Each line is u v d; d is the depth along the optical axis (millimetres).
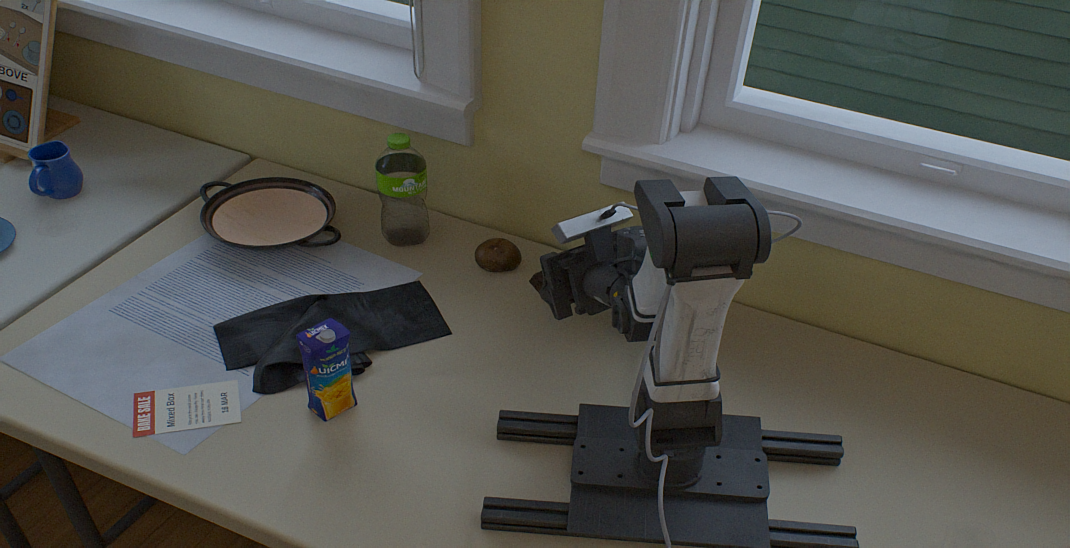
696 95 1349
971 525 1219
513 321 1463
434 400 1349
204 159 1746
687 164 1337
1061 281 1245
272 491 1237
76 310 1465
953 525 1219
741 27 1290
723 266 1006
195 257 1554
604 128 1377
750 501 1192
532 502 1192
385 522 1206
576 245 1579
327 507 1221
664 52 1274
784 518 1221
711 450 1235
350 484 1246
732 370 1399
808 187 1302
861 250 1339
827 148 1350
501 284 1522
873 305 1410
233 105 1706
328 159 1694
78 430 1302
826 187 1302
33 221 1612
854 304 1423
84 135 1792
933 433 1323
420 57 1446
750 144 1372
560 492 1242
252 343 1404
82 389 1353
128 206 1645
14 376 1369
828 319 1461
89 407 1331
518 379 1379
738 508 1185
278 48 1540
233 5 1637
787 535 1166
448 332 1441
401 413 1331
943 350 1410
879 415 1344
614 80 1322
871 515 1227
